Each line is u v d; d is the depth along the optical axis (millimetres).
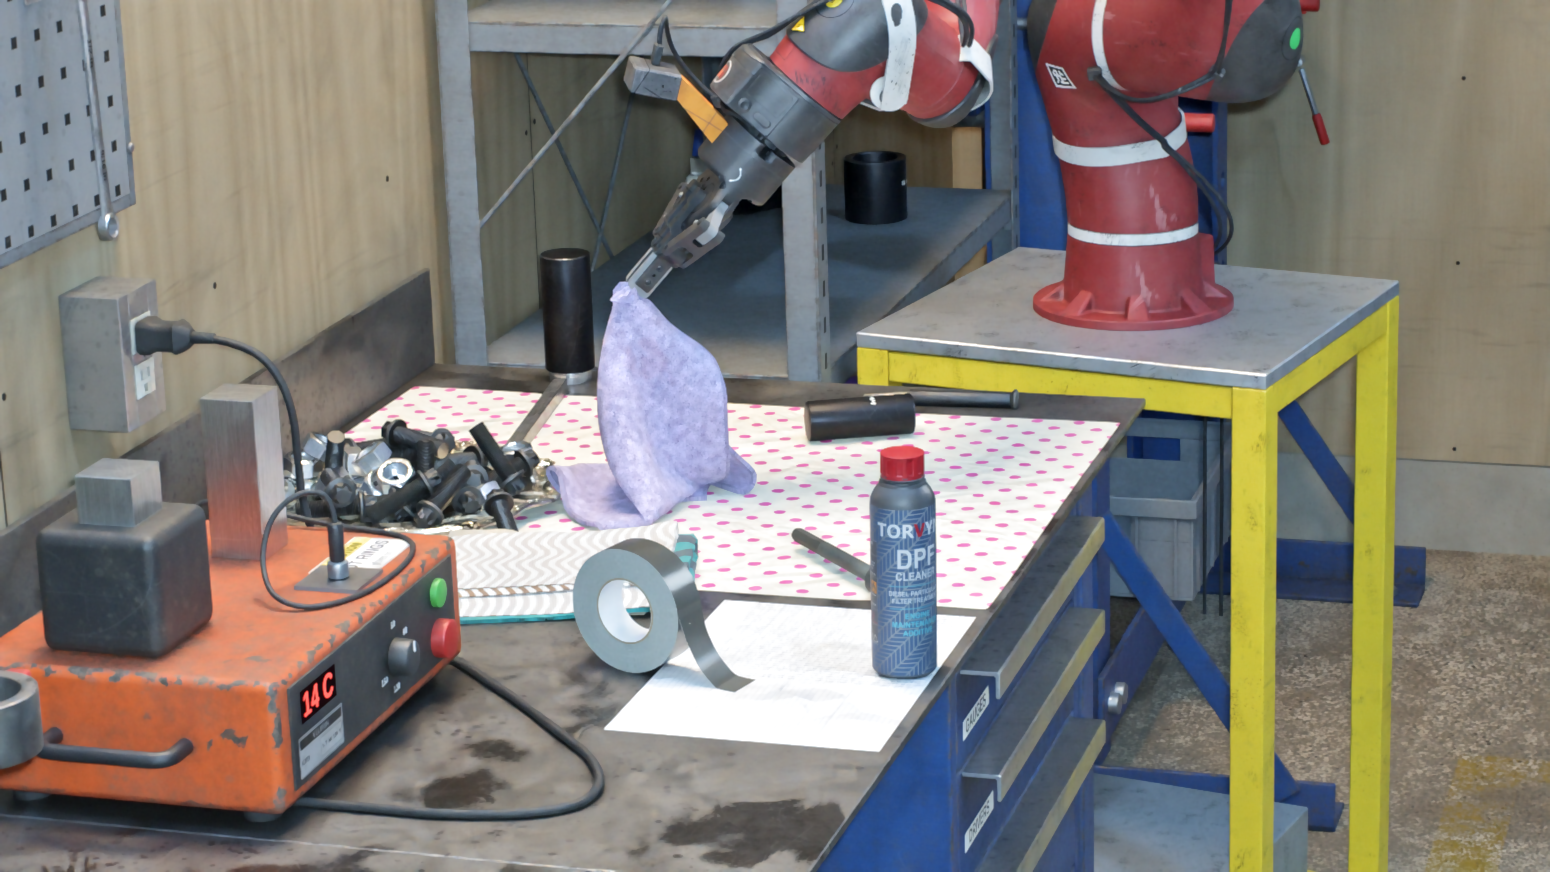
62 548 2442
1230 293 3705
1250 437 3459
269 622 2519
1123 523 5287
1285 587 5587
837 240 4177
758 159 3027
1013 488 3138
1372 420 3797
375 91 3515
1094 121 3589
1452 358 5672
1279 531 5839
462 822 2437
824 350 3594
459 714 2640
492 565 2907
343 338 3391
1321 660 5285
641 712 2631
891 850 2961
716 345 3729
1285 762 4898
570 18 3588
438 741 2588
